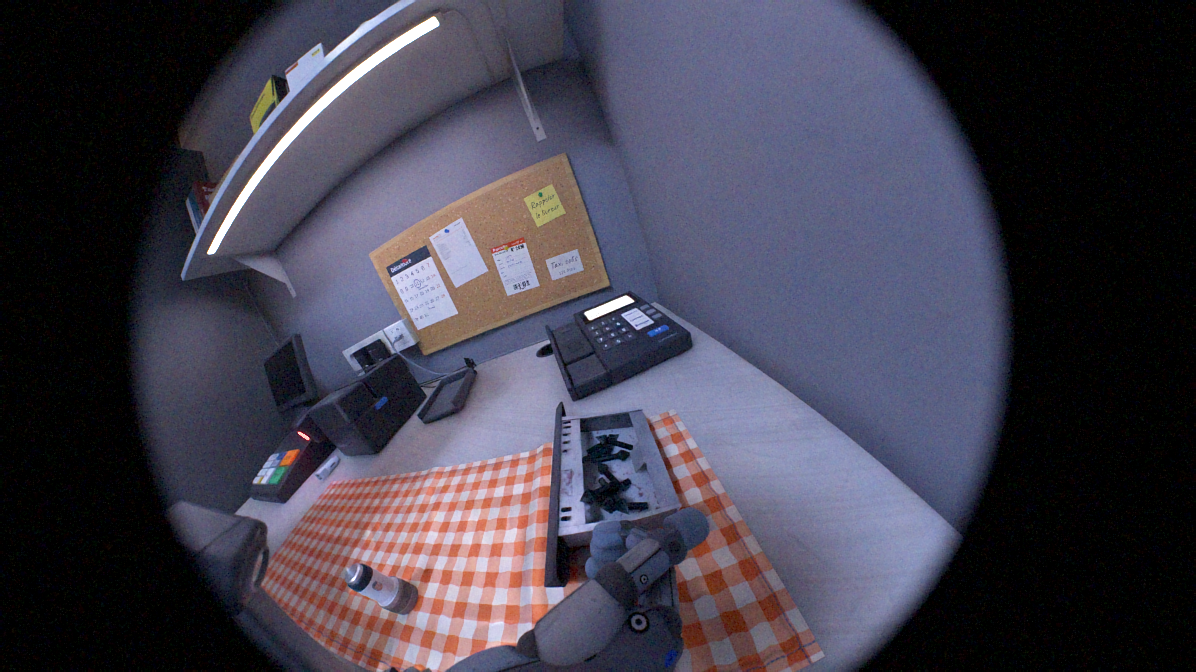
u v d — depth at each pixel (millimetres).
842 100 67
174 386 218
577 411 298
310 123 235
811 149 103
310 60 189
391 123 356
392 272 526
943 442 57
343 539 187
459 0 171
